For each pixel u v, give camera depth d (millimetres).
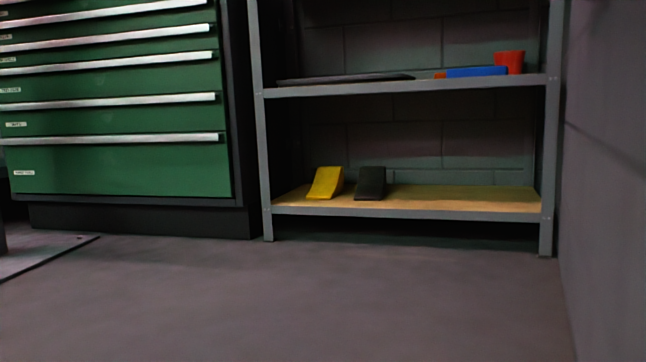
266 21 1727
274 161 1817
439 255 1399
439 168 1833
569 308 962
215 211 1668
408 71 1798
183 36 1489
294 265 1365
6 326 1044
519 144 1726
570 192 1035
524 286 1142
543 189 1309
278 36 1839
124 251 1578
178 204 1645
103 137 1626
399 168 1882
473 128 1765
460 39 1718
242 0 1541
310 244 1567
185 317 1050
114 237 1765
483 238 1553
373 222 1824
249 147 1606
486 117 1743
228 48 1471
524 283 1161
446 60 1747
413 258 1382
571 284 941
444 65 1753
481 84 1308
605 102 610
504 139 1739
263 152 1554
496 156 1759
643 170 400
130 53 1561
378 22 1796
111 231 1833
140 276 1328
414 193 1682
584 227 774
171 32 1465
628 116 468
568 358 821
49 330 1015
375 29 1805
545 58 1645
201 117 1526
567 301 1009
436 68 1764
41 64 1686
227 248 1562
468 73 1379
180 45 1498
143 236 1761
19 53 1705
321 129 1951
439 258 1373
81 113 1672
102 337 973
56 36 1640
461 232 1634
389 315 1017
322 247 1528
